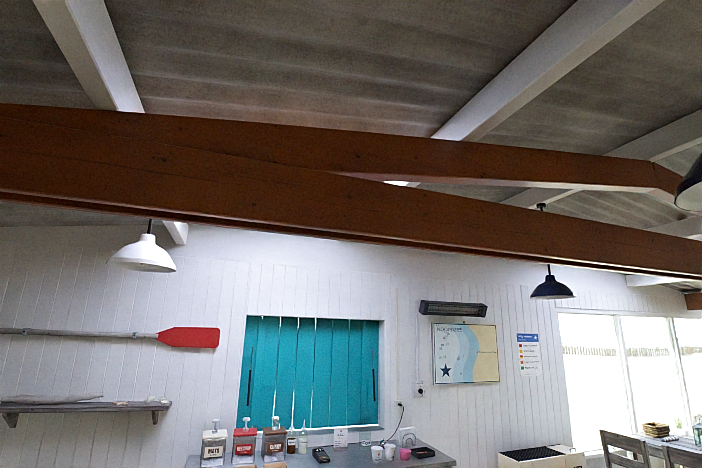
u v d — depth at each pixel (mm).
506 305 3579
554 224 1463
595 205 2841
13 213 2112
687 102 1664
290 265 2916
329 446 2636
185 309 2563
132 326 2420
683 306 4619
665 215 2794
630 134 1930
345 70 1187
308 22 989
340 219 1128
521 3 980
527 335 3575
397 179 1335
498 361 3345
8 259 2263
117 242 2518
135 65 1060
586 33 932
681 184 626
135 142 969
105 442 2206
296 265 2934
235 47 1043
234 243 2804
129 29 937
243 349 2762
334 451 2527
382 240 1275
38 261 2320
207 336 2531
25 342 2189
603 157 1753
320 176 1141
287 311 2813
